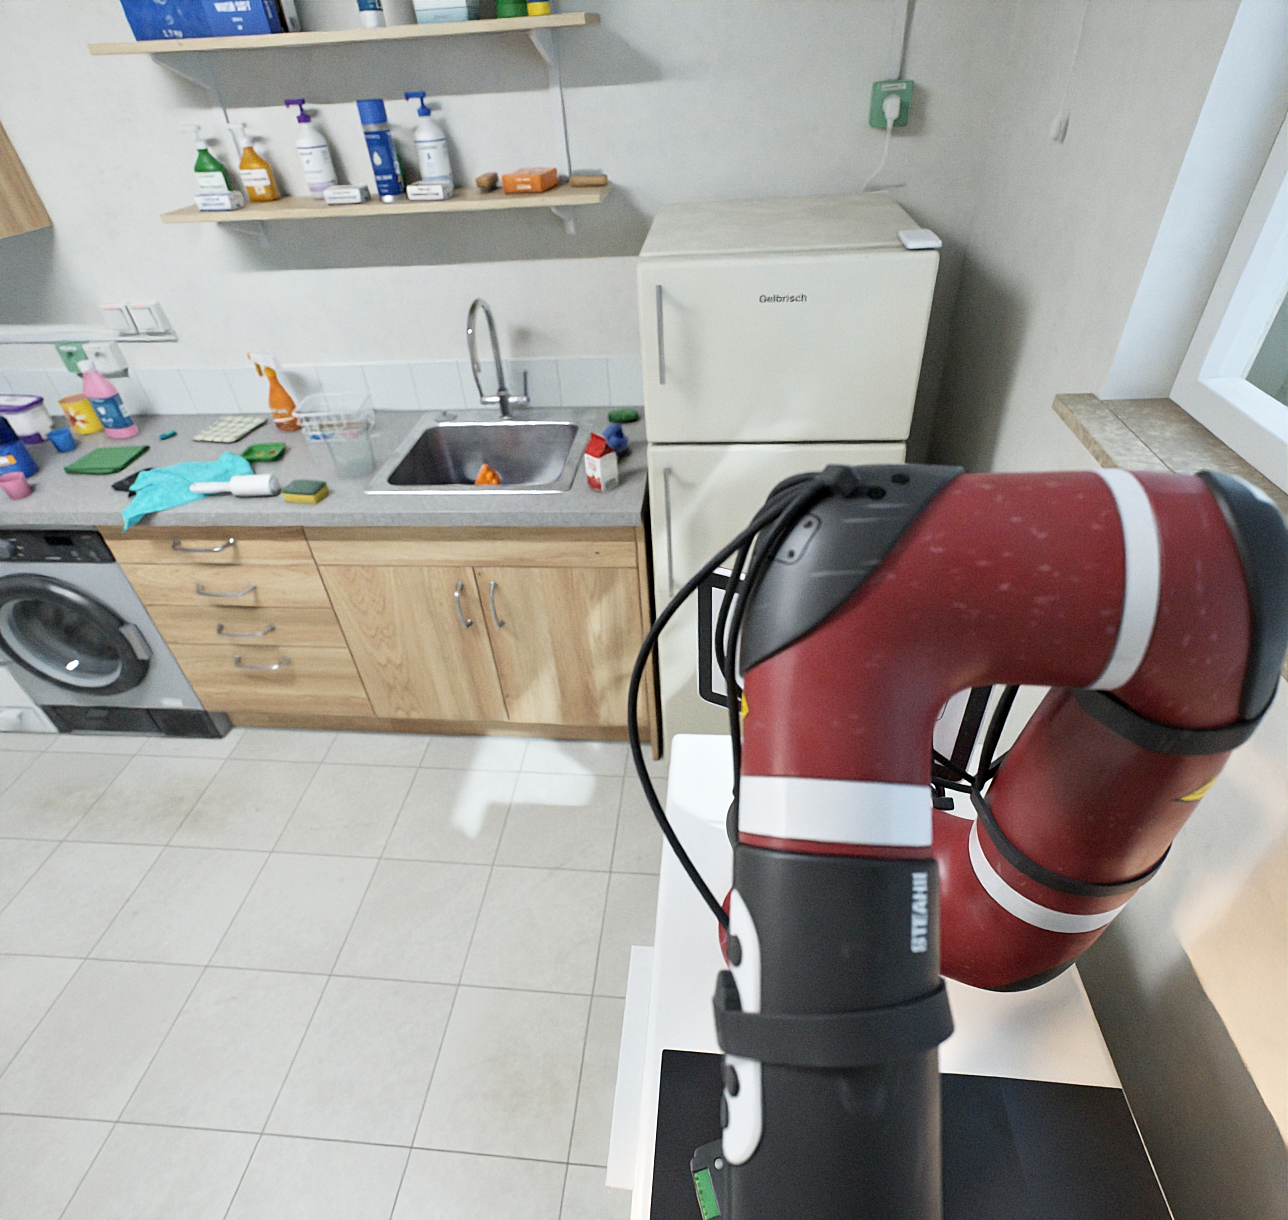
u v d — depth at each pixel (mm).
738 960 322
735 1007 318
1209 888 913
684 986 913
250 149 1848
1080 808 423
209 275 2118
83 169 1985
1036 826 459
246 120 1872
